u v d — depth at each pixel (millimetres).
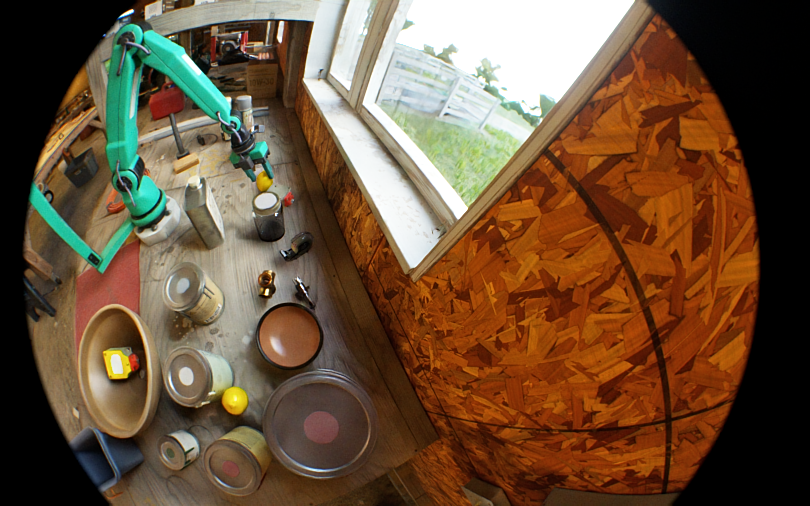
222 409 295
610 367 109
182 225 437
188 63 153
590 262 123
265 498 220
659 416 52
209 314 345
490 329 238
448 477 451
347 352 466
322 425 229
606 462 87
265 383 365
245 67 1190
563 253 144
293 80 788
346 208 552
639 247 84
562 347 156
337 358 451
